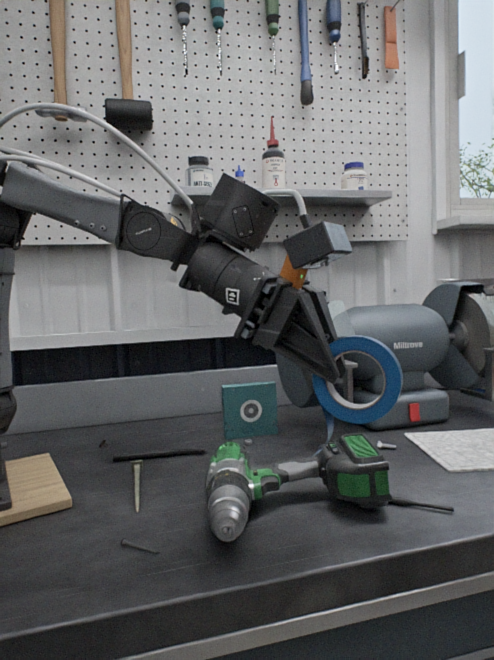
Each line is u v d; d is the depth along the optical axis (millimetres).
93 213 523
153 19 971
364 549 479
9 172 547
